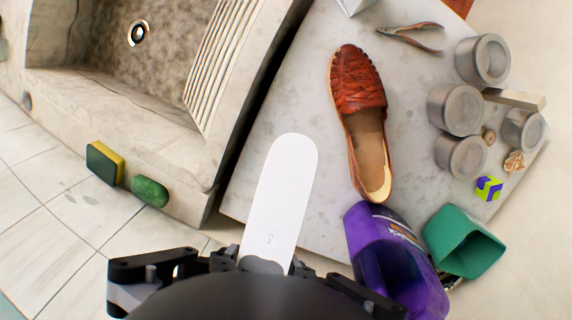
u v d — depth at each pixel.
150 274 0.069
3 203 0.162
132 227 0.316
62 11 0.301
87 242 0.239
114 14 0.429
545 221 0.264
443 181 0.352
